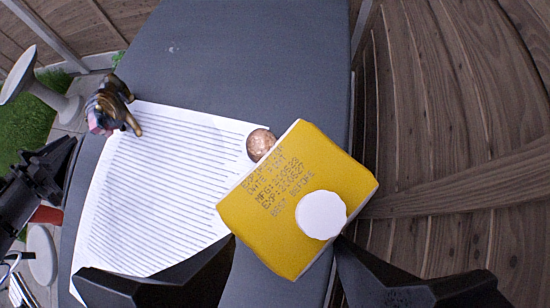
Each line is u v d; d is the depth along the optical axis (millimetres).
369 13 557
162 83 361
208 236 277
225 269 99
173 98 348
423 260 212
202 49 377
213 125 324
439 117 238
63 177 195
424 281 51
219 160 307
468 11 152
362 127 617
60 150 191
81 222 293
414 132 308
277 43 366
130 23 781
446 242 183
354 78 802
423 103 276
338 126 310
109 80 292
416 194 247
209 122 326
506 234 102
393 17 406
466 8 154
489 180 123
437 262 188
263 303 246
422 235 230
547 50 60
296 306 242
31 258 702
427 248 215
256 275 258
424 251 215
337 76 336
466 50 171
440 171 224
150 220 288
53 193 143
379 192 423
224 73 353
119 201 300
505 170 106
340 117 314
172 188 300
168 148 319
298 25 378
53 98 878
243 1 416
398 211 289
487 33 129
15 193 127
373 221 423
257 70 350
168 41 396
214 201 290
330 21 377
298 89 333
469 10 149
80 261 272
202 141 318
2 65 1024
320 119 315
